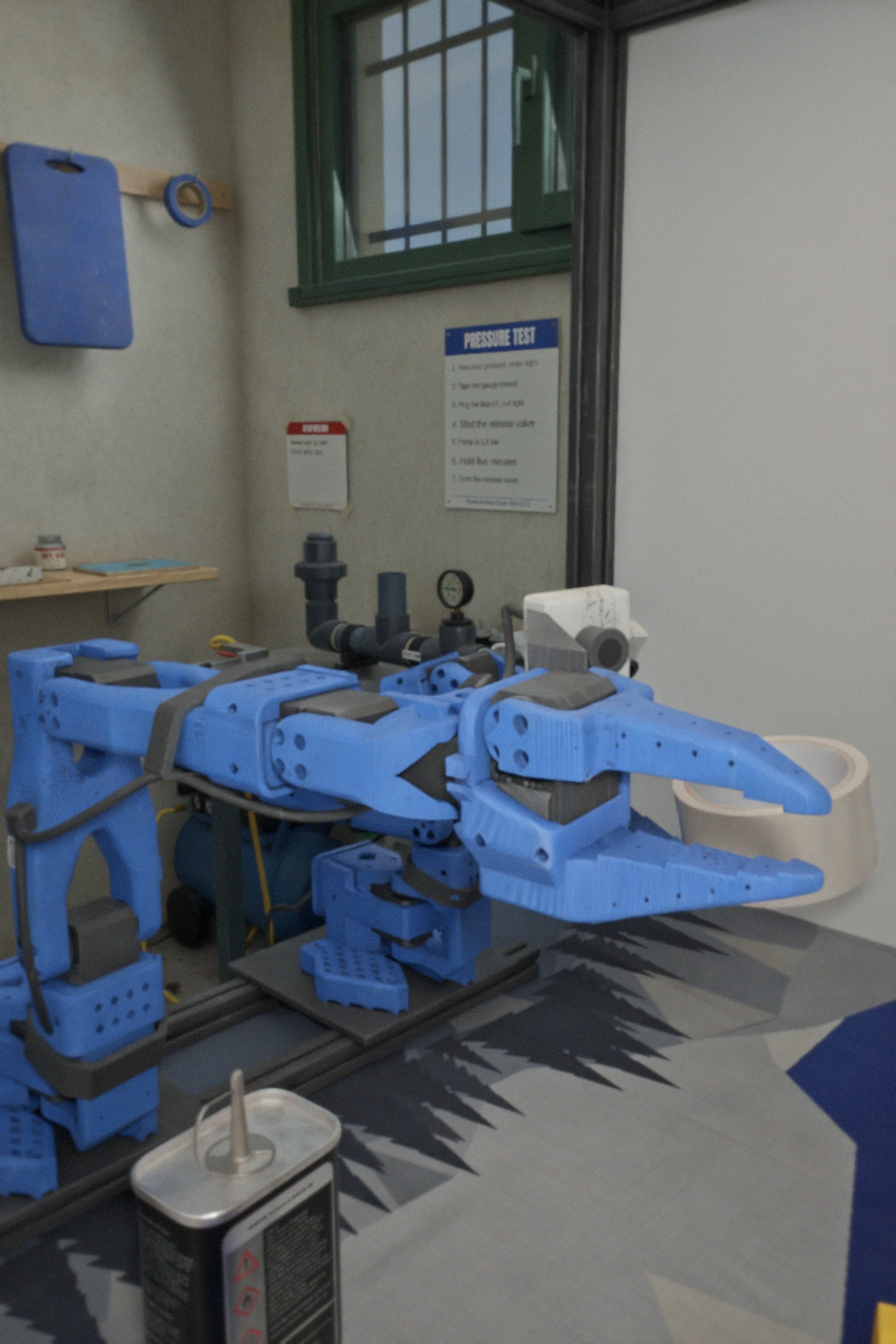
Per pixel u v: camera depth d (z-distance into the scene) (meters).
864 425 0.781
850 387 0.784
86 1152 0.545
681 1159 0.581
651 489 0.909
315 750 0.357
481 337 2.233
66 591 2.254
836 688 0.824
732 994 0.753
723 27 0.811
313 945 0.727
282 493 2.774
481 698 0.322
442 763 0.346
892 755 0.801
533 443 2.177
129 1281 0.497
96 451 2.581
